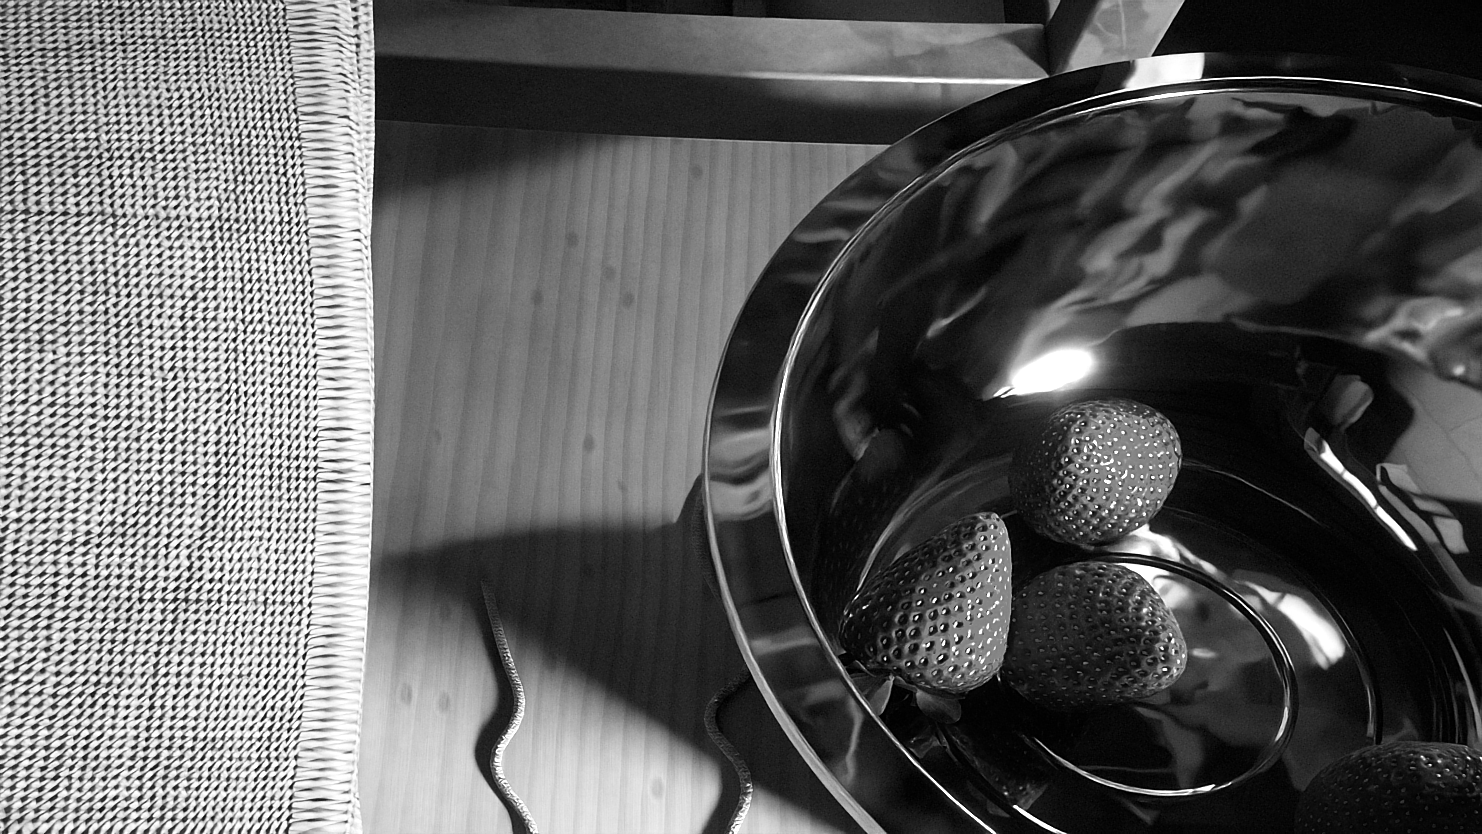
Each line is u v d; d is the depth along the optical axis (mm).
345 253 297
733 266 436
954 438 403
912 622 339
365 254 301
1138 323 397
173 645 270
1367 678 379
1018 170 356
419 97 535
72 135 299
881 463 394
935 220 353
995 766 366
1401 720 374
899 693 369
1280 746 370
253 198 297
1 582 270
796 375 331
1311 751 370
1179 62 358
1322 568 393
